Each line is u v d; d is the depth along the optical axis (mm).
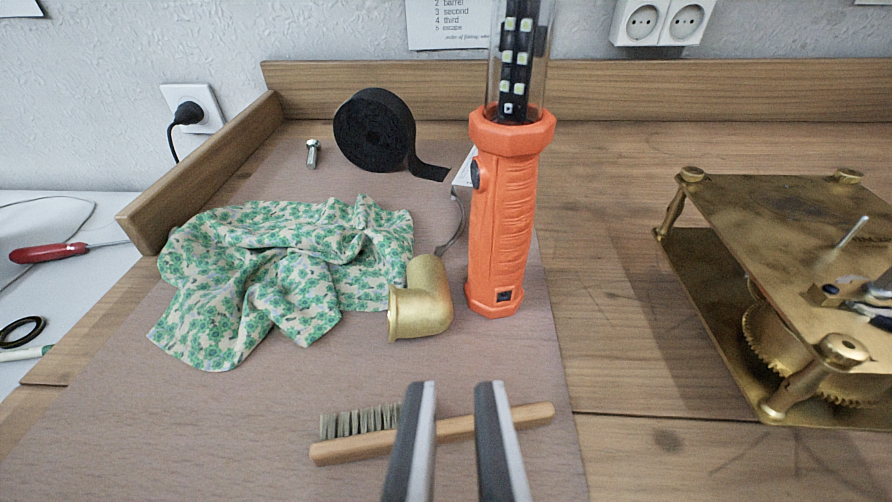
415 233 391
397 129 443
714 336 223
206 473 223
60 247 604
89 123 685
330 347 288
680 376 265
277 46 578
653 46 546
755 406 191
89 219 700
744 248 209
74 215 711
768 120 581
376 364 276
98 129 692
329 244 332
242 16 554
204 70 609
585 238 381
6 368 464
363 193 451
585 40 547
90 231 672
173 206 393
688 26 498
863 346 152
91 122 683
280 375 270
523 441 233
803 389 169
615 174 475
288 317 287
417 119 615
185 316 295
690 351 280
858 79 535
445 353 281
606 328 297
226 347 285
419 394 112
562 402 251
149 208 363
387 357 280
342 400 255
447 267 351
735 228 222
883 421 184
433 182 467
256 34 569
